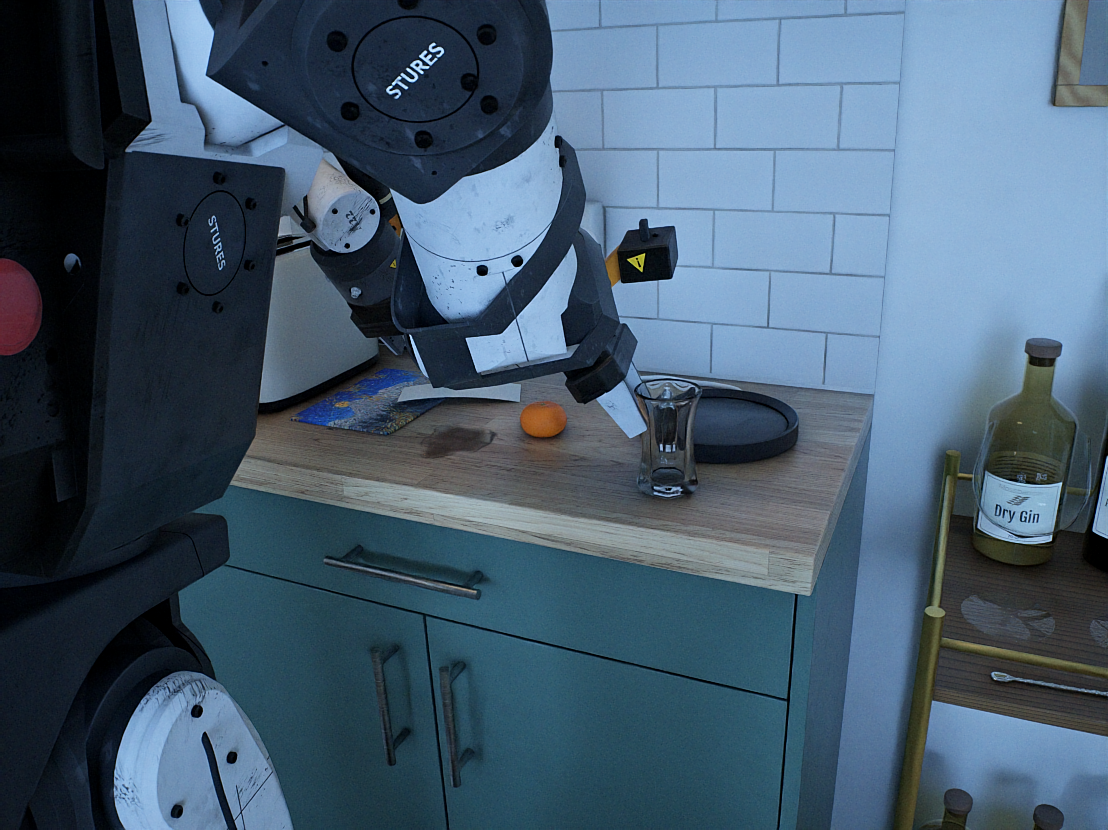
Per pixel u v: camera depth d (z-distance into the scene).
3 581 0.411
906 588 1.227
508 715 1.052
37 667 0.386
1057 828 1.110
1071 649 0.845
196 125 0.357
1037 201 1.003
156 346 0.384
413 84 0.313
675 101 1.128
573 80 1.174
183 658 0.500
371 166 0.353
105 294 0.346
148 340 0.378
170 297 0.385
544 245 0.468
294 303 1.162
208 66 0.321
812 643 0.850
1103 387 1.038
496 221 0.438
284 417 1.155
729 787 0.950
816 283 1.131
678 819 0.996
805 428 1.048
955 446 1.135
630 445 1.023
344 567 1.020
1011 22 0.955
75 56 0.297
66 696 0.403
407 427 1.104
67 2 0.293
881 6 0.994
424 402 1.177
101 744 0.438
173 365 0.398
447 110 0.324
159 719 0.442
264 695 1.240
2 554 0.350
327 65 0.304
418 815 1.187
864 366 1.140
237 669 1.246
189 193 0.380
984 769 1.268
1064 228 1.000
